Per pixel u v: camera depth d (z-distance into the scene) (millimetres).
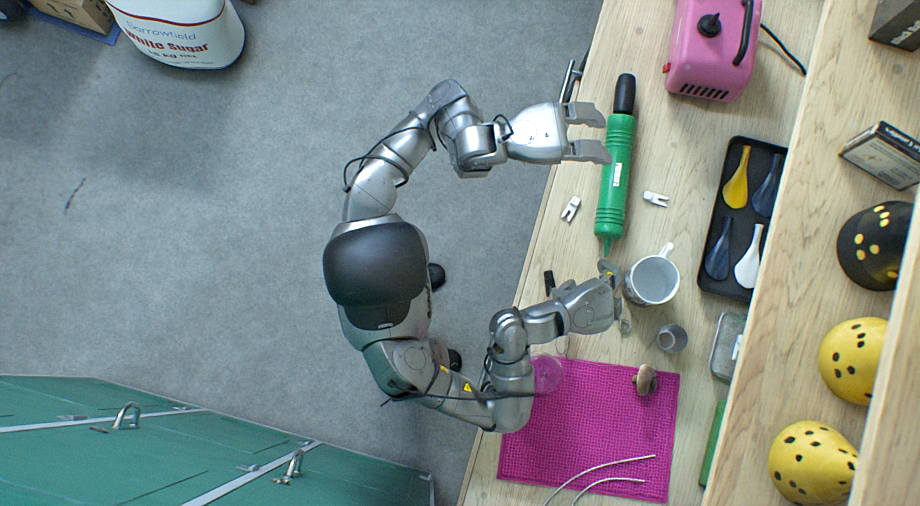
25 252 2549
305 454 2033
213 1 2268
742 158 1706
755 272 1680
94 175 2583
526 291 1673
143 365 2519
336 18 2664
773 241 1167
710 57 1621
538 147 1305
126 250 2558
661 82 1732
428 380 1433
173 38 2378
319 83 2638
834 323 1156
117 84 2618
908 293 776
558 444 1636
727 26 1629
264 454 1826
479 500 1622
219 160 2599
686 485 1637
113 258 2554
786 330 1153
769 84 1738
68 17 2582
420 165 2616
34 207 2566
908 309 774
